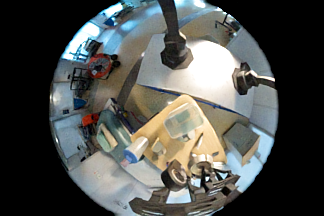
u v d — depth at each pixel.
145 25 0.993
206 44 0.284
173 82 0.385
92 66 0.808
